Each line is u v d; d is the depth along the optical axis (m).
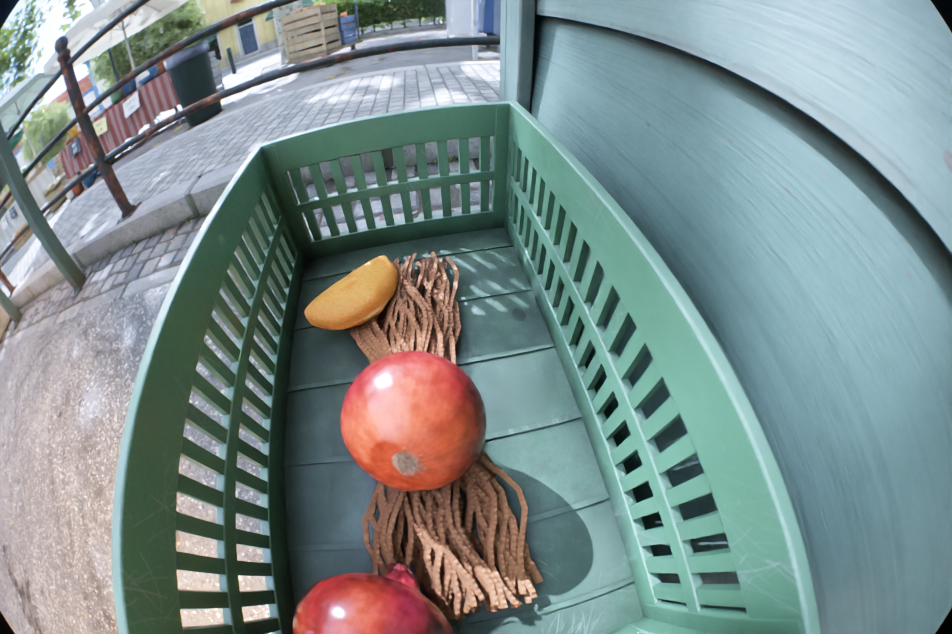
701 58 0.107
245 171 0.211
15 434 0.355
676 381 0.126
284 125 1.262
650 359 0.211
